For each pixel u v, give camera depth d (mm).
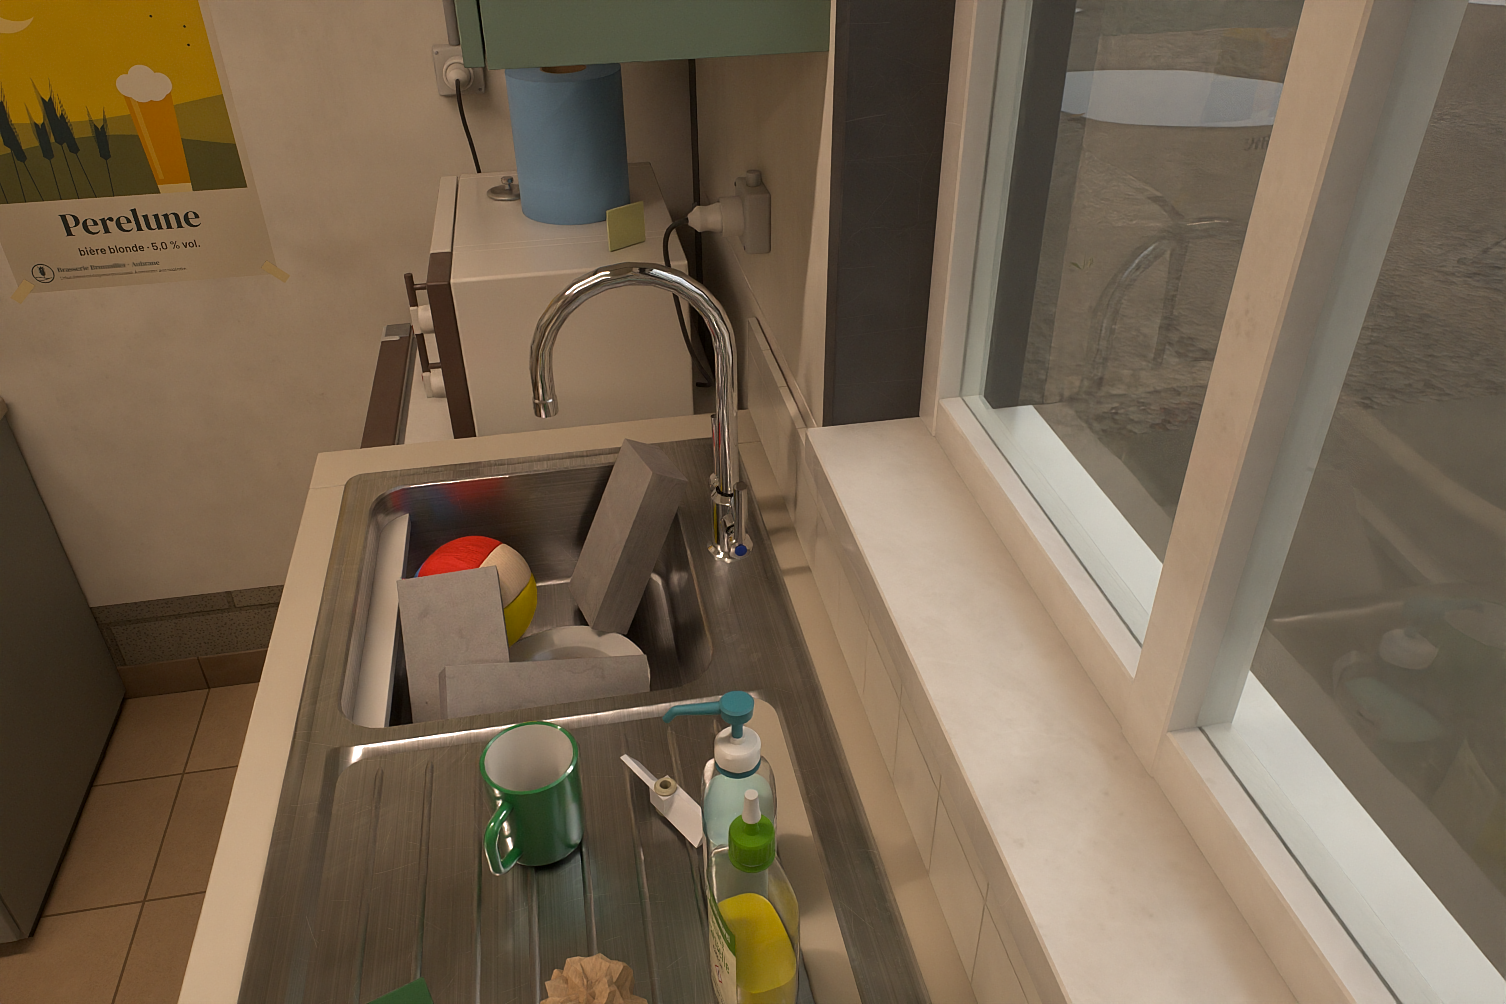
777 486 1403
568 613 1465
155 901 1958
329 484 1421
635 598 1394
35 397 1988
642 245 1540
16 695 1917
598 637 1399
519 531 1476
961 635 862
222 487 2151
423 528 1448
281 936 874
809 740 1039
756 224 1330
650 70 1870
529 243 1552
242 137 1812
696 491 1392
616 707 1079
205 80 1756
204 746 2264
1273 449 599
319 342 2027
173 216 1860
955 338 1051
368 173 1879
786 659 1132
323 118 1819
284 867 928
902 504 1013
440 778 1015
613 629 1401
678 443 1486
